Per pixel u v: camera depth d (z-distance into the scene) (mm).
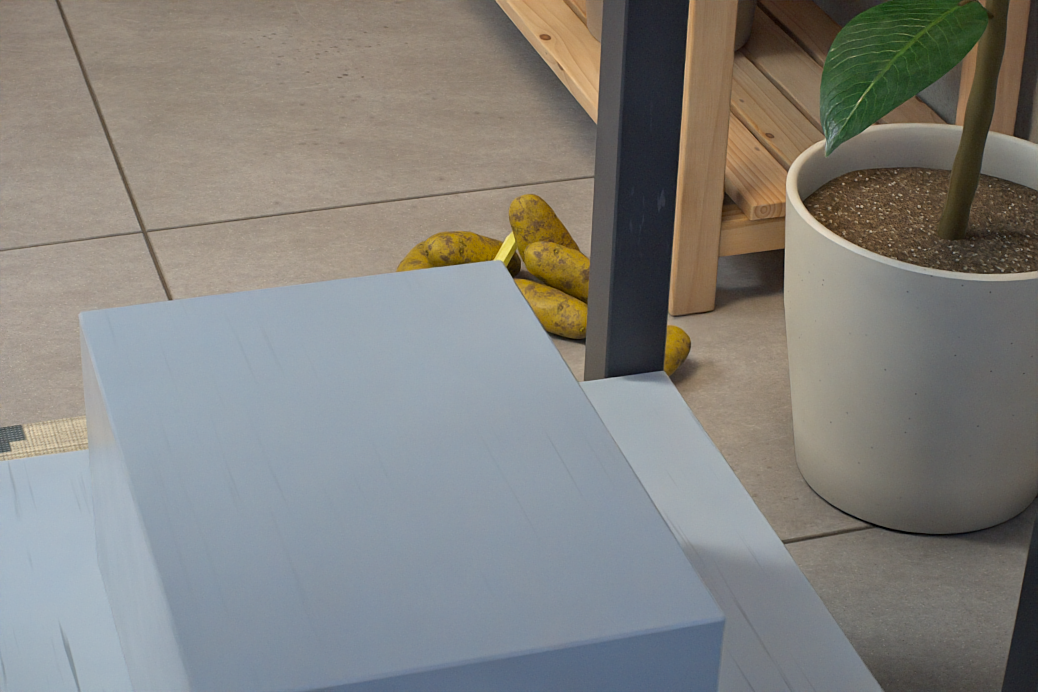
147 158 2239
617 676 995
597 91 2156
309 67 2429
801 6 2352
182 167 2223
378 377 1156
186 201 2163
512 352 1180
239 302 1215
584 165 2248
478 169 2234
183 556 1022
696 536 1325
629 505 1066
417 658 966
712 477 1377
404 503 1063
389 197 2180
